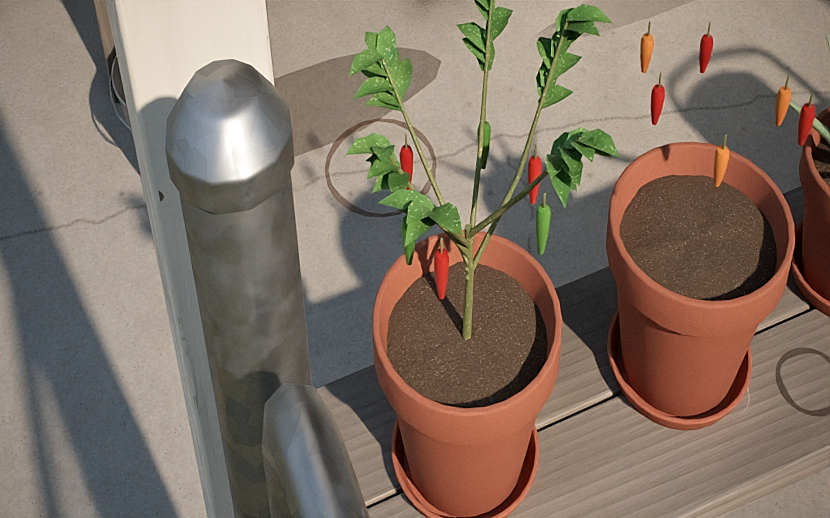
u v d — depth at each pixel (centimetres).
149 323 221.4
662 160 147.2
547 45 120.7
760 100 252.9
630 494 143.6
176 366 215.5
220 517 94.2
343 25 270.6
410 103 255.0
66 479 202.3
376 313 132.6
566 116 251.5
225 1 69.0
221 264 58.3
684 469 145.5
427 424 127.0
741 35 265.2
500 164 243.7
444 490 137.6
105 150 248.4
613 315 159.6
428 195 239.0
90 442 206.5
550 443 148.0
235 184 54.9
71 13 274.7
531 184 114.7
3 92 259.3
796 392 151.8
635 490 143.9
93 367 215.8
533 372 131.5
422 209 105.8
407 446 137.7
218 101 54.8
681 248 140.7
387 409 151.5
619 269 138.3
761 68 258.7
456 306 136.6
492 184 240.4
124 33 67.6
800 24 266.8
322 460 52.1
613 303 160.8
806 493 197.8
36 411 210.5
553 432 148.9
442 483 136.7
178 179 56.1
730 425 149.1
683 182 147.8
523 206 236.7
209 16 69.1
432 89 257.4
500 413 125.1
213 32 69.8
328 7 274.4
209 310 60.9
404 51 264.9
